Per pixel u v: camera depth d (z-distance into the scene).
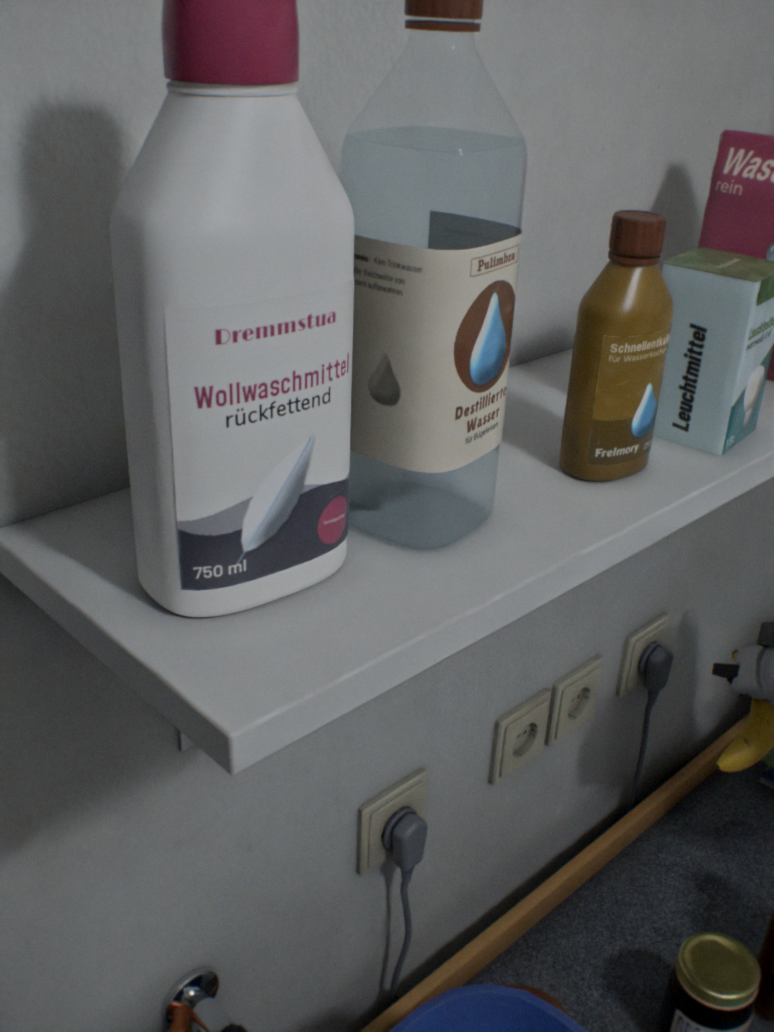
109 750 0.662
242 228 0.402
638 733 1.266
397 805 0.914
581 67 0.739
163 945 0.773
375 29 0.600
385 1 0.597
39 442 0.546
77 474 0.570
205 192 0.392
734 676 1.042
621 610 1.107
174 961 0.789
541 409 0.730
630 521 0.582
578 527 0.573
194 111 0.391
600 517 0.585
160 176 0.395
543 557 0.542
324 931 0.925
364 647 0.462
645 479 0.633
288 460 0.460
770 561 1.368
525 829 1.141
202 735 0.423
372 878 0.950
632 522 0.581
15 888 0.648
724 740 1.338
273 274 0.417
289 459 0.461
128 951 0.747
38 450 0.547
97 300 0.539
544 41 0.703
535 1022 0.770
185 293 0.403
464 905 1.104
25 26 0.462
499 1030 0.783
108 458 0.580
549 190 0.765
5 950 0.661
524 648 0.989
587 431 0.610
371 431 0.523
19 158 0.483
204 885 0.781
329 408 0.466
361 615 0.486
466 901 1.104
